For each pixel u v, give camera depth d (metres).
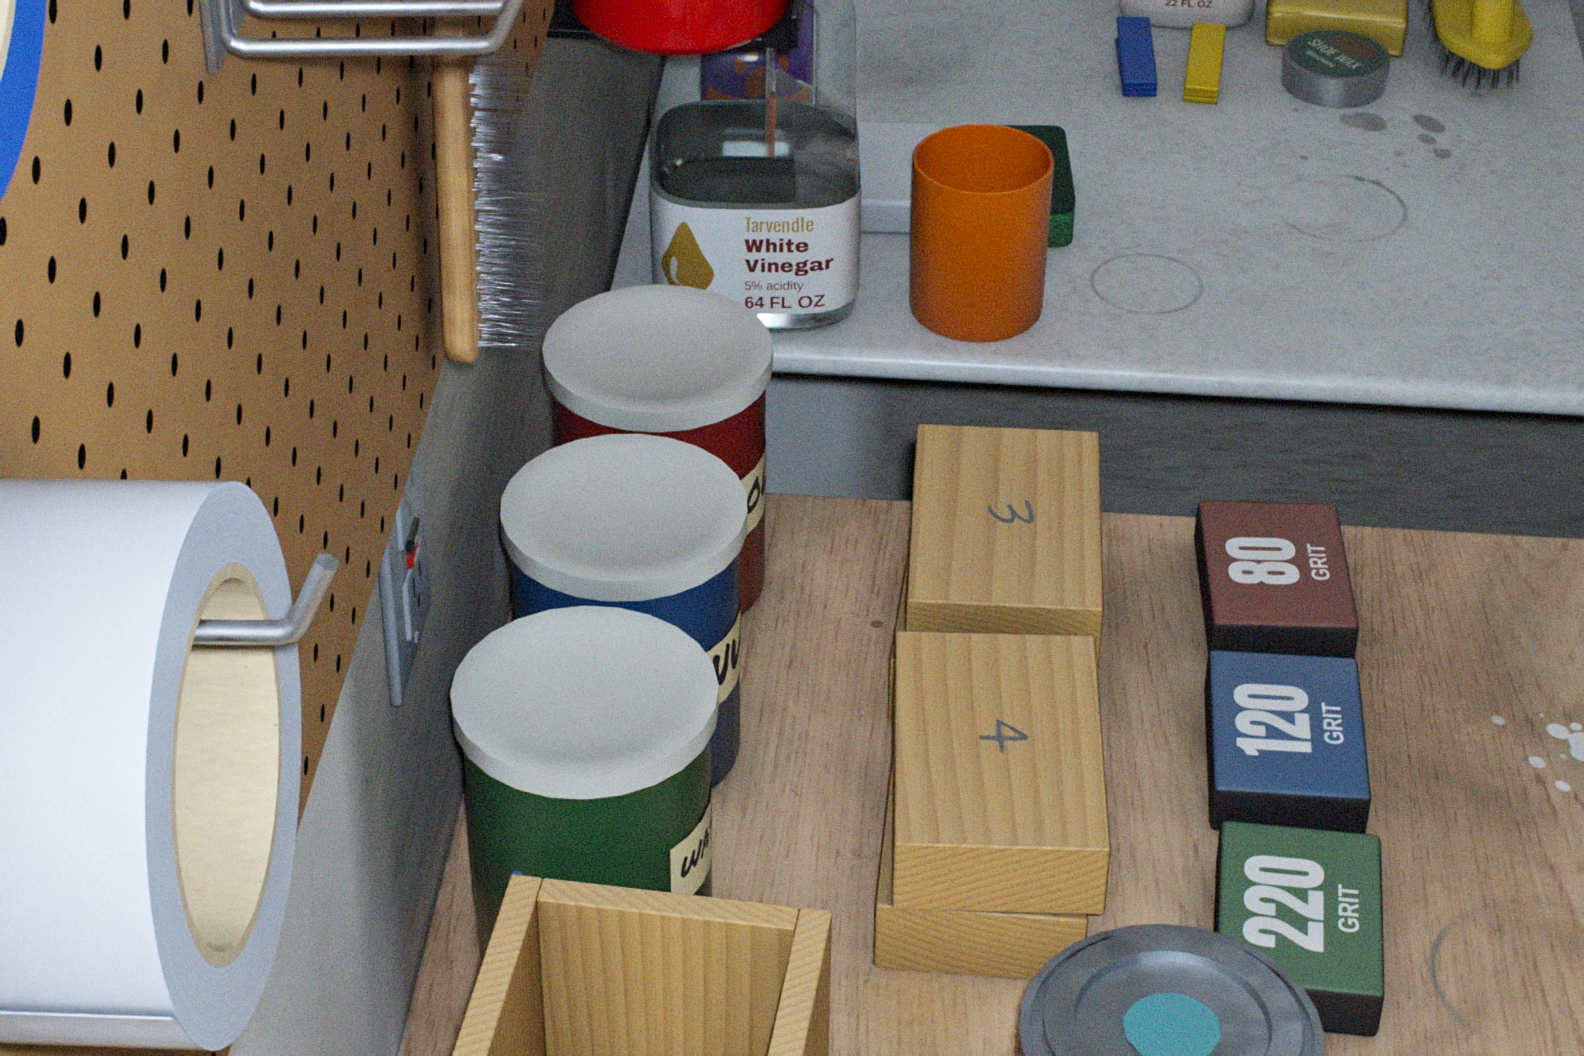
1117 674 1.462
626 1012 1.150
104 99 0.707
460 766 1.395
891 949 1.296
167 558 0.583
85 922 0.572
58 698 0.568
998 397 2.366
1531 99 1.998
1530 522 2.394
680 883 1.255
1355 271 1.827
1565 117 1.980
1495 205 1.890
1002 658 1.351
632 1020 1.152
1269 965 1.139
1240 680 1.419
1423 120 1.974
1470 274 1.826
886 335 1.768
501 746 1.207
